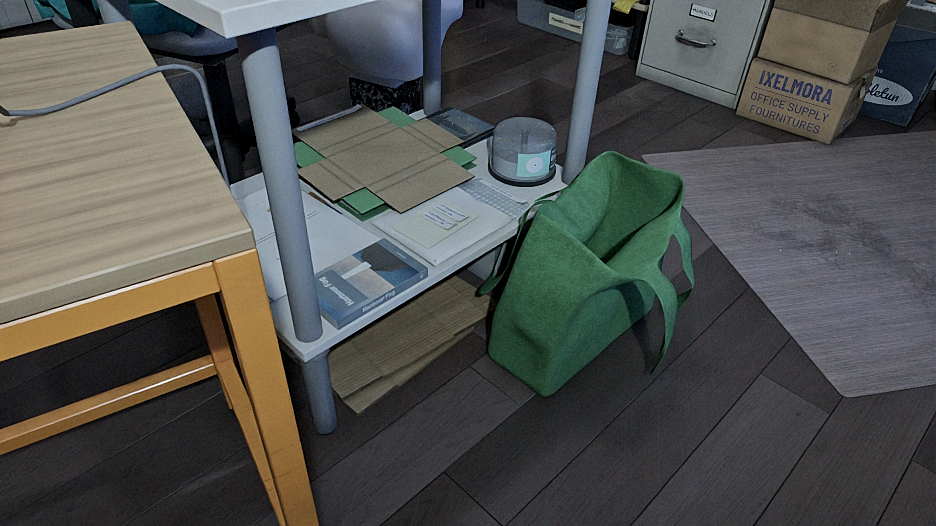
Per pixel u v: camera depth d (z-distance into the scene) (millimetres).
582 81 1121
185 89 1831
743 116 2007
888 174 1747
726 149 1838
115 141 483
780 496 979
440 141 1321
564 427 1070
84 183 437
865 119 2017
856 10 1669
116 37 653
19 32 2445
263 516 935
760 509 961
